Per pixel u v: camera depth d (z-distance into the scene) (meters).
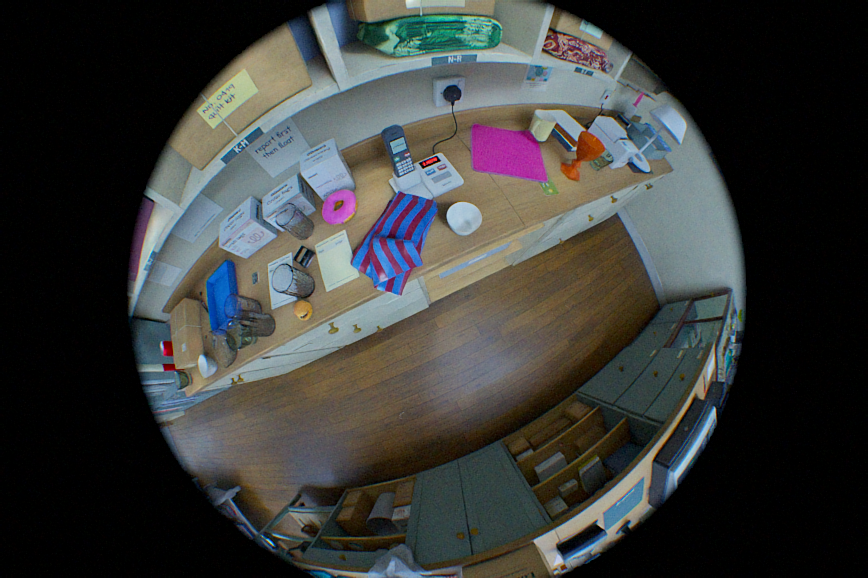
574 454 0.826
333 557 0.333
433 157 0.488
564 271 1.395
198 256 0.413
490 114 0.521
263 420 1.179
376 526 0.770
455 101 0.429
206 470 0.918
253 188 0.396
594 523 0.289
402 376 1.274
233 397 1.201
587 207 0.645
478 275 1.291
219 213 0.370
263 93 0.110
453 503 0.682
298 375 1.265
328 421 1.206
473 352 1.300
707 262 0.680
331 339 0.784
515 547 0.304
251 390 1.226
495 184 0.511
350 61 0.156
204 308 0.452
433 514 0.635
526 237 0.973
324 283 0.463
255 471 1.049
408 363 1.290
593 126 0.491
